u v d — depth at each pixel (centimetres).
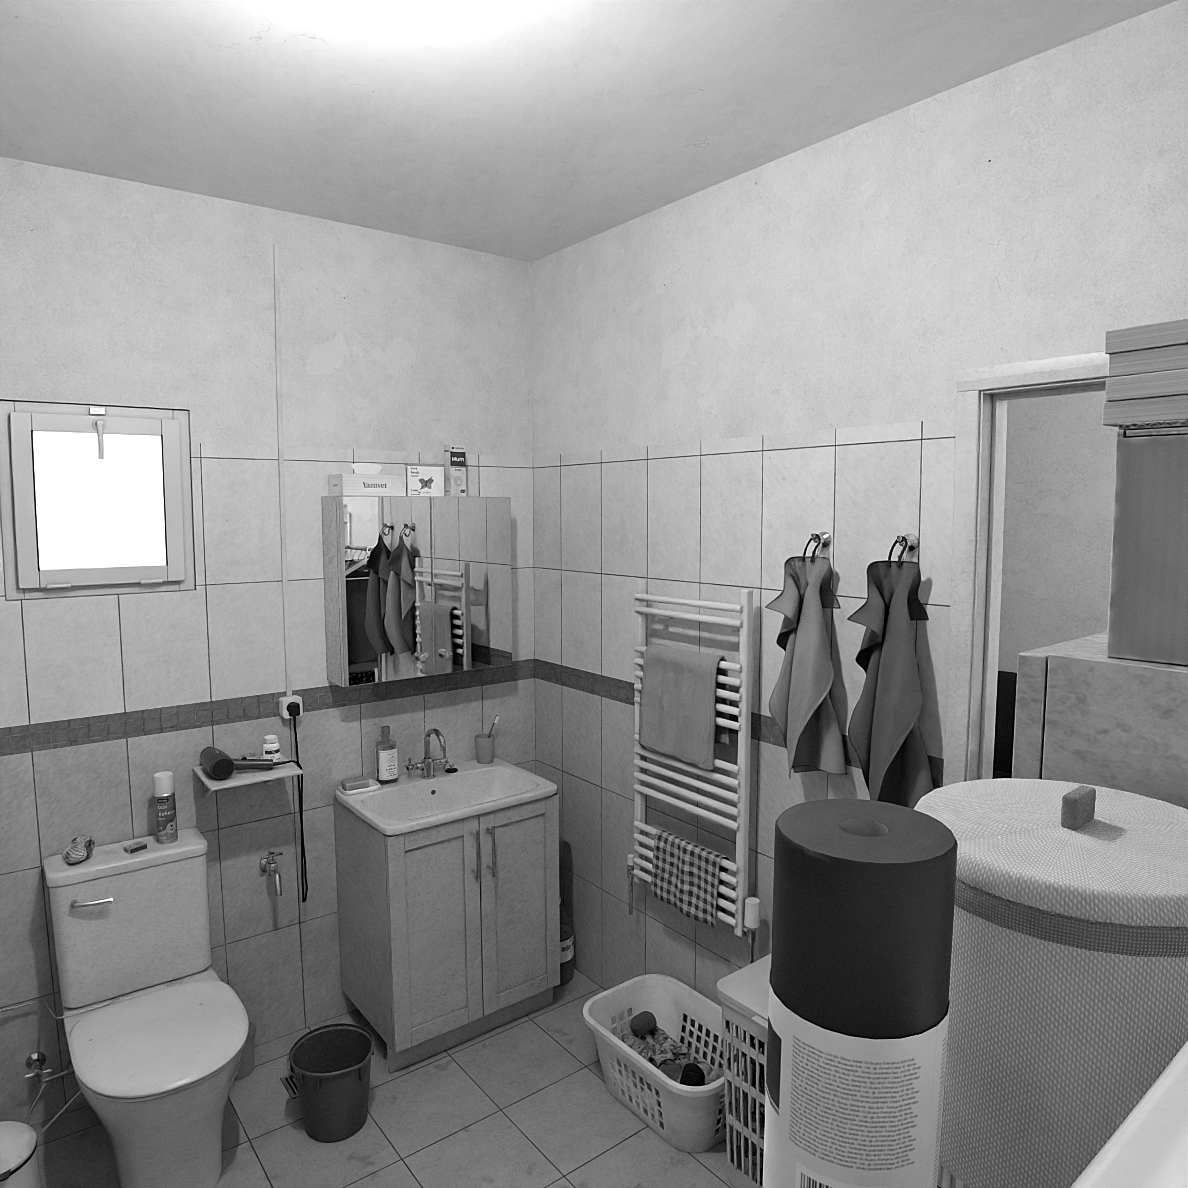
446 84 185.3
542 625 331.2
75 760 237.4
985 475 188.0
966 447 187.5
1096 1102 33.8
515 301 320.0
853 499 213.9
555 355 314.2
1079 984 33.8
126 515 241.4
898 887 25.4
